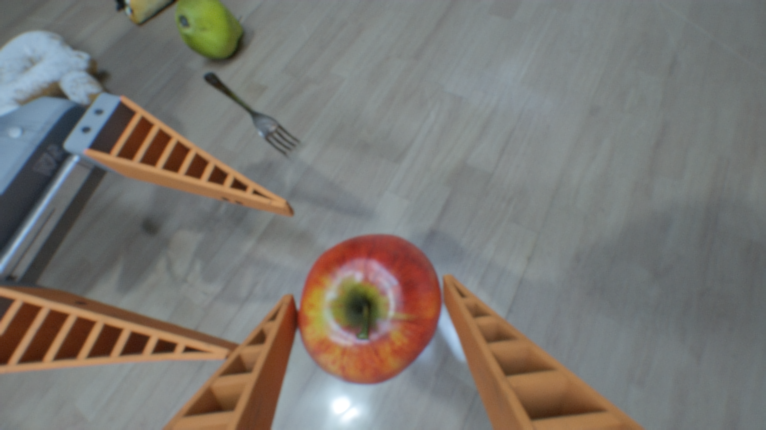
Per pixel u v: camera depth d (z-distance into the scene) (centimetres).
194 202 30.2
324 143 31.0
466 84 31.6
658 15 31.9
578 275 22.9
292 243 27.0
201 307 25.8
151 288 27.1
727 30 30.0
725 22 30.4
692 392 19.3
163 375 24.0
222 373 8.6
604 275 22.7
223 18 33.8
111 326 12.1
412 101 31.6
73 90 35.1
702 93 27.6
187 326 25.3
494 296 23.1
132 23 44.1
